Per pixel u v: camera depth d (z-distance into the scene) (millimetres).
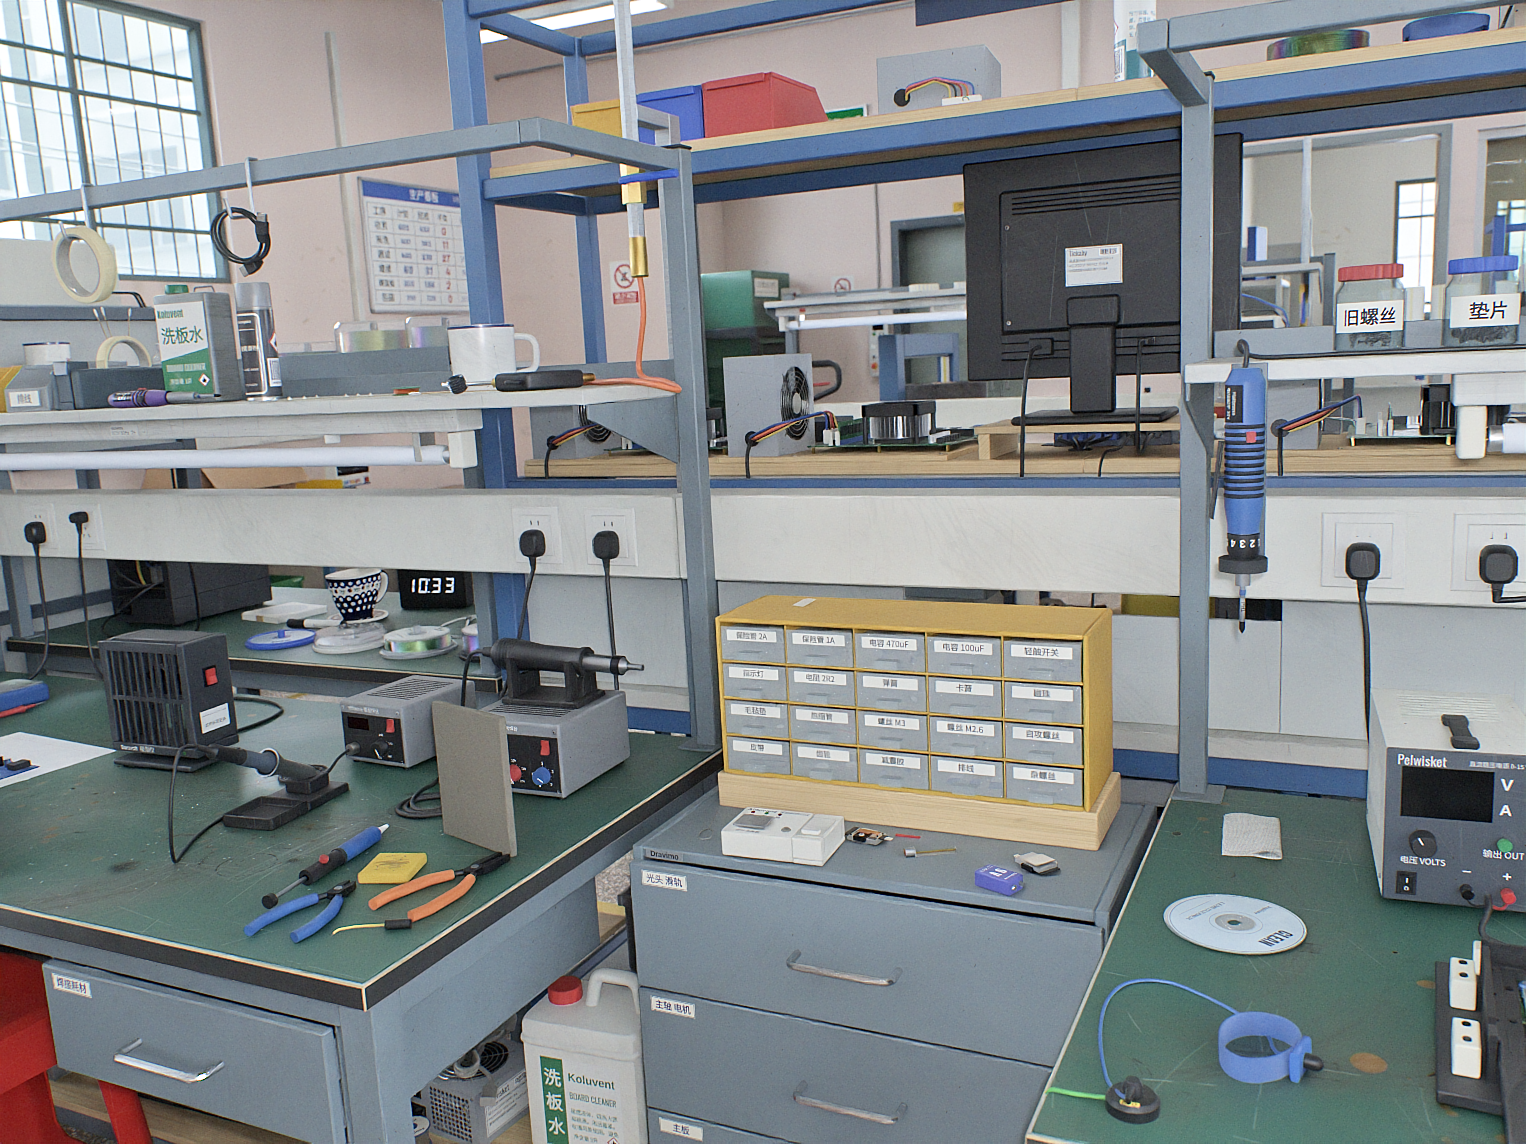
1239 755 1607
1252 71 1494
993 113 1608
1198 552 1441
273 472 5615
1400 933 1131
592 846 1471
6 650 2712
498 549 1933
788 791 1579
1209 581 1467
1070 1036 996
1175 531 1495
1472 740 1143
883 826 1528
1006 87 6402
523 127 1367
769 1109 1472
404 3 7071
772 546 1729
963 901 1336
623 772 1685
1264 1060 913
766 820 1467
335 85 6570
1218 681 1634
